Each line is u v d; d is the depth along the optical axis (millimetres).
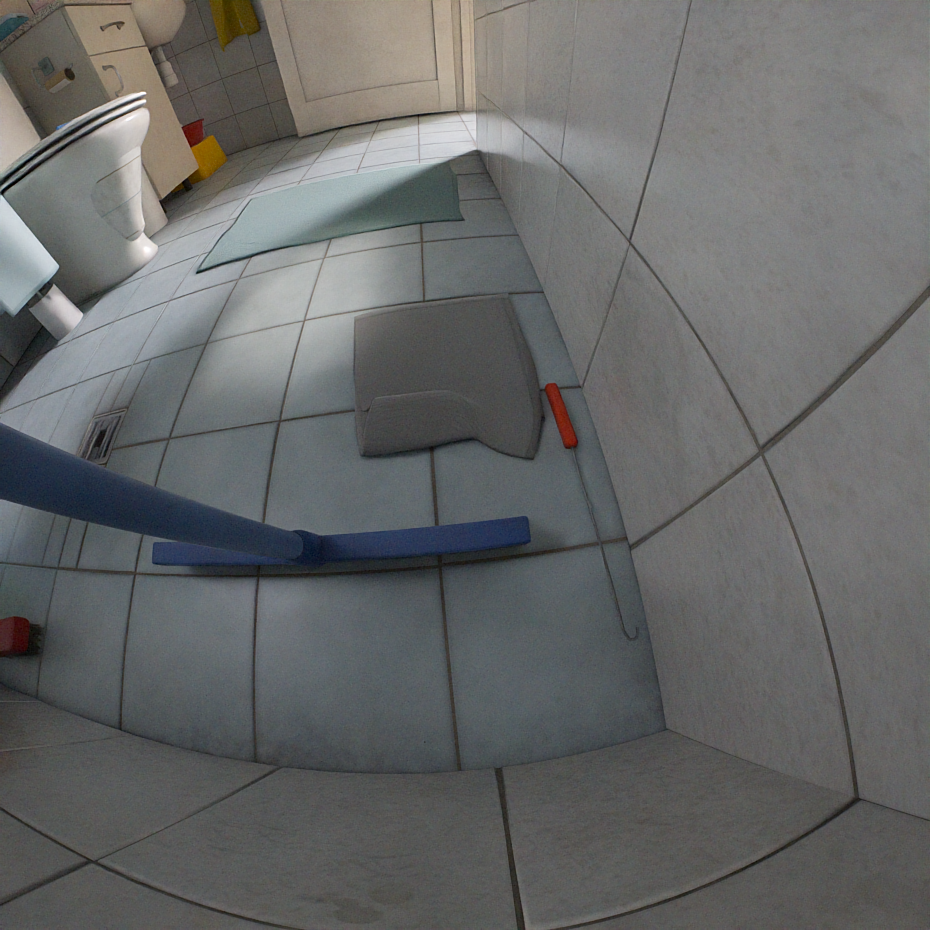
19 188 349
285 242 671
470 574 331
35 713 188
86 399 488
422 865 111
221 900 67
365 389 437
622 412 323
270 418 432
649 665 277
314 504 371
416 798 189
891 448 80
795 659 123
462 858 116
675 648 241
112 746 187
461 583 327
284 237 686
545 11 248
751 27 75
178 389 473
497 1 381
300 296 562
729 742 160
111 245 637
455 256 594
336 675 285
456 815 162
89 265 637
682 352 215
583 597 315
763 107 93
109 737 205
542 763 234
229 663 286
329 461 397
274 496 377
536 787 191
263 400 448
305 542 269
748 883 57
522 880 94
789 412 132
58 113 491
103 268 665
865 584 90
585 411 417
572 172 324
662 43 130
